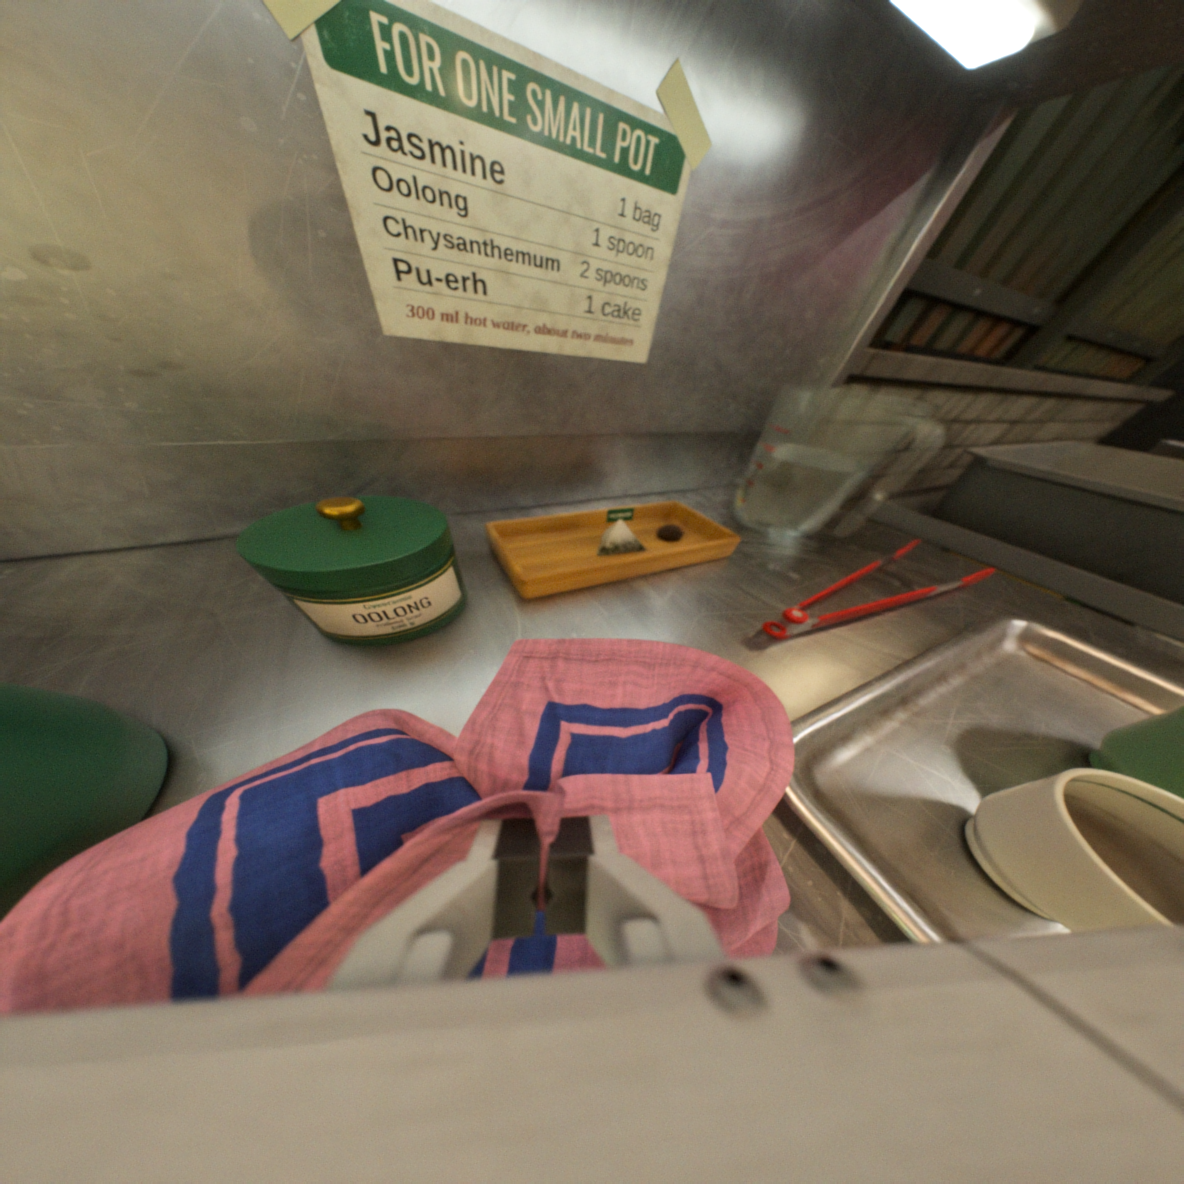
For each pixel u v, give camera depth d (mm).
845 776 169
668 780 106
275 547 165
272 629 214
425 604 202
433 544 183
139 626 207
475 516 364
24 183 145
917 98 244
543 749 104
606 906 63
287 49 145
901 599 272
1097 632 289
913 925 112
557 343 271
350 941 74
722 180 236
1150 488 583
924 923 113
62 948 74
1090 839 141
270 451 256
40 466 214
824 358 394
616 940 60
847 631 261
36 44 127
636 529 361
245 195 167
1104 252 675
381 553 168
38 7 123
